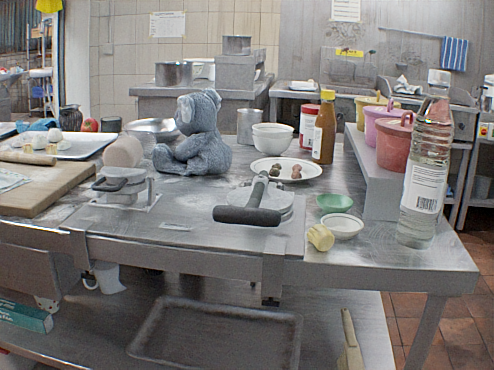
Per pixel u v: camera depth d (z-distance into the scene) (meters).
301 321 1.018
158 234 0.657
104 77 3.251
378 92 1.069
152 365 0.864
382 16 2.799
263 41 3.000
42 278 0.706
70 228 0.646
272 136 1.087
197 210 0.755
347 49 2.204
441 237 0.693
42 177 0.840
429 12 2.726
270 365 0.889
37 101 6.303
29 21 5.962
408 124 0.787
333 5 2.824
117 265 1.104
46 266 0.693
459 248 0.652
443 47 2.743
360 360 0.824
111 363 0.853
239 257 0.624
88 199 0.798
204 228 0.686
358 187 0.929
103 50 3.128
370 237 0.692
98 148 1.082
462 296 1.883
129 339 0.942
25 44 6.075
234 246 0.632
